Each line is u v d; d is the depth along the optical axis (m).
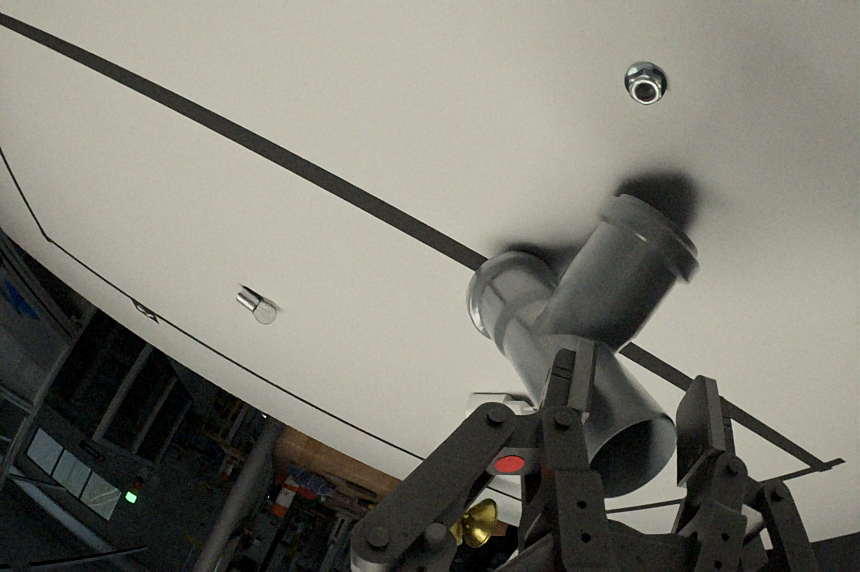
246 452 8.090
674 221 0.219
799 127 0.151
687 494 0.130
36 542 4.921
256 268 0.427
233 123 0.277
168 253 0.486
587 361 0.152
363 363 0.511
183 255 0.472
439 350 0.421
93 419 2.463
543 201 0.244
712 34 0.141
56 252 0.736
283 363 0.625
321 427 0.856
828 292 0.205
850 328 0.214
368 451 0.872
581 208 0.237
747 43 0.137
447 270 0.322
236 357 0.702
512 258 0.265
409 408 0.576
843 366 0.240
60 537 6.014
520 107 0.204
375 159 0.263
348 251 0.347
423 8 0.179
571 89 0.187
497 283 0.257
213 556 0.968
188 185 0.356
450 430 0.589
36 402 1.788
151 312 0.720
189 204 0.380
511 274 0.257
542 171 0.228
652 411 0.149
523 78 0.191
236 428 3.170
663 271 0.188
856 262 0.181
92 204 0.471
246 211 0.355
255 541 9.554
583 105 0.191
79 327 1.978
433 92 0.214
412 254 0.322
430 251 0.313
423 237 0.303
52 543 5.466
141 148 0.338
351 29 0.198
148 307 0.704
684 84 0.163
